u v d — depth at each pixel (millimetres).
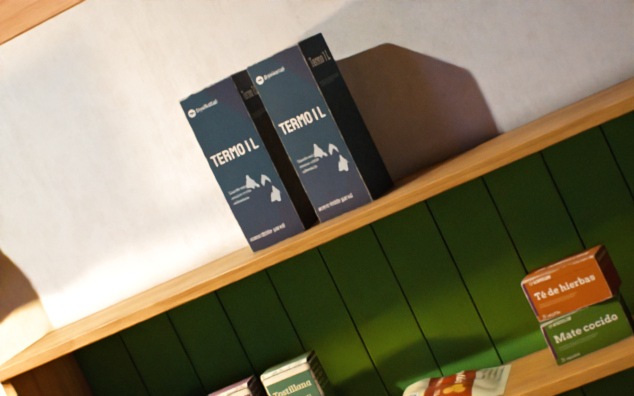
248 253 2645
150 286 2868
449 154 2643
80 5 2779
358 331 2756
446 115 2629
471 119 2618
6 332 2981
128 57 2775
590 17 2521
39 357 2674
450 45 2600
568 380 2422
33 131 2865
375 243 2702
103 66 2793
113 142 2822
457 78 2609
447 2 2584
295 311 2776
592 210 2577
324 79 2526
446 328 2700
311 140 2526
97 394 2935
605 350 2465
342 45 2654
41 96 2843
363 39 2641
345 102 2562
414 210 2668
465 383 2560
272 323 2795
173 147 2790
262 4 2679
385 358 2747
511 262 2639
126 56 2776
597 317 2475
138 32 2758
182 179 2799
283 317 2786
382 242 2698
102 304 2906
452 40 2597
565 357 2499
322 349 2778
